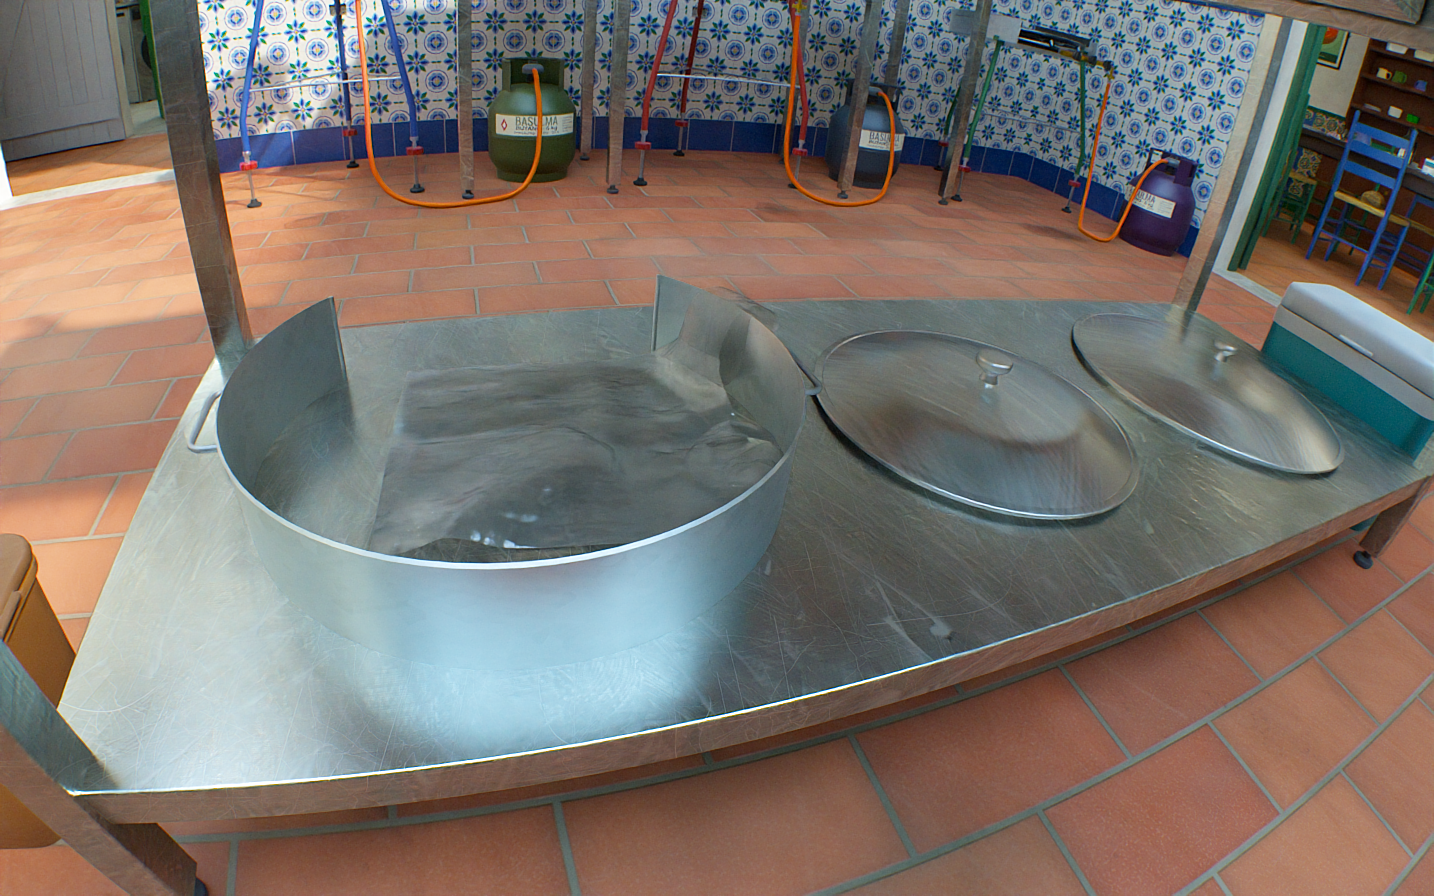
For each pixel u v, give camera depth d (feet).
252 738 1.164
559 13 7.669
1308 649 2.309
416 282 4.671
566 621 1.330
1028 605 1.625
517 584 1.240
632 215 6.278
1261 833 1.648
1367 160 9.188
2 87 8.645
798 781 1.885
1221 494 2.102
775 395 2.085
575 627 1.348
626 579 1.324
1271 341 3.446
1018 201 8.970
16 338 3.751
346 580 1.263
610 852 1.673
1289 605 2.538
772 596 1.613
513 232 5.671
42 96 9.089
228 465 1.492
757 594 1.616
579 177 7.422
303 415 2.080
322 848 1.571
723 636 1.504
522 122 6.640
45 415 3.040
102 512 2.501
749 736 1.405
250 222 5.794
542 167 6.987
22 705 0.876
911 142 9.953
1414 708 1.992
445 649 1.335
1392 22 1.196
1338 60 14.161
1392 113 12.710
